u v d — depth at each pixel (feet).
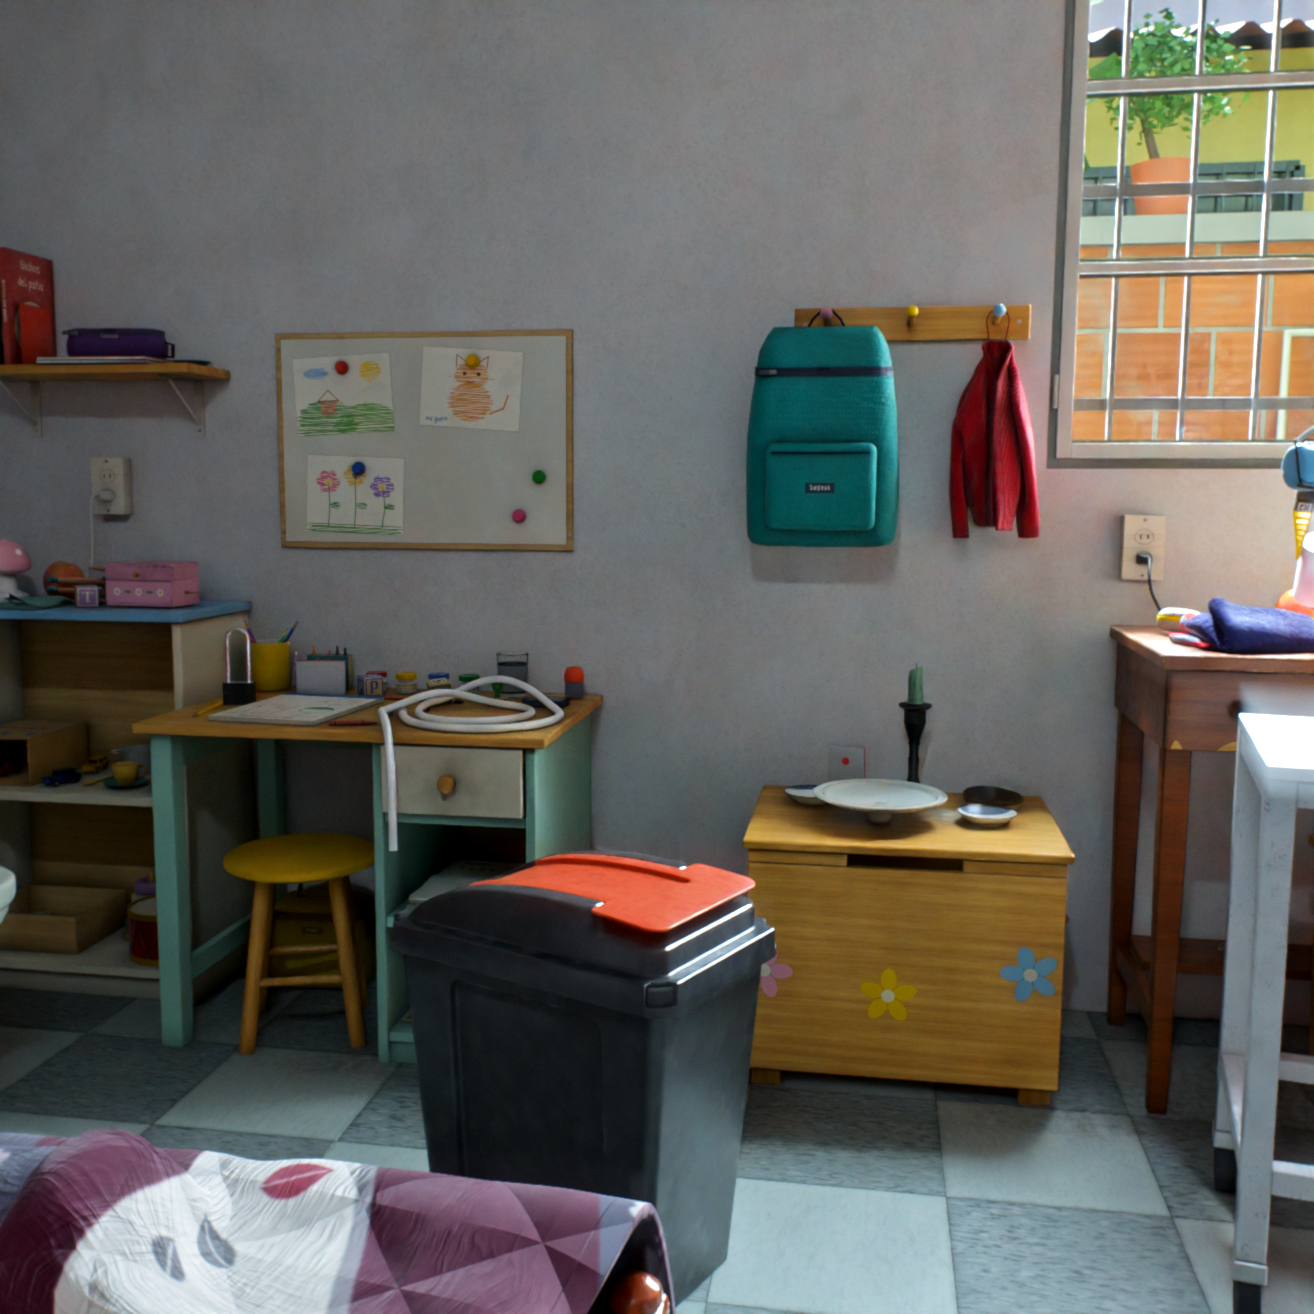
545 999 5.047
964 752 8.190
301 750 8.924
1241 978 5.982
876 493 7.557
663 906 5.000
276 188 8.488
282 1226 2.871
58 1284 2.367
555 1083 5.153
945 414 7.968
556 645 8.542
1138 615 7.922
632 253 8.163
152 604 8.209
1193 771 7.977
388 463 8.534
